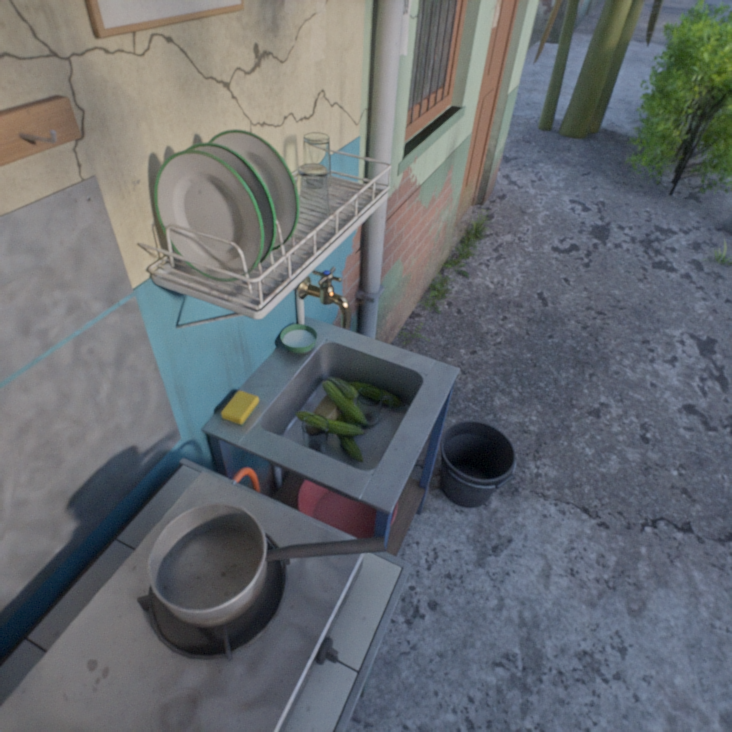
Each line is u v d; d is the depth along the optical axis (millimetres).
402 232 2172
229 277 836
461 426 1939
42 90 612
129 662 726
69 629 753
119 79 702
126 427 945
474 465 2062
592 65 4770
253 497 935
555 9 4631
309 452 1158
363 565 948
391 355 1422
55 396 772
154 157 803
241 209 763
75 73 642
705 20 5175
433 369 1388
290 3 985
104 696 694
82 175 698
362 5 1242
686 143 4080
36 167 636
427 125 2187
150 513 1002
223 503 791
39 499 810
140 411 967
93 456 890
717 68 3639
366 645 846
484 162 3704
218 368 1176
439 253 3011
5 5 547
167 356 990
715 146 4358
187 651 737
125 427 943
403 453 1171
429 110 2170
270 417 1276
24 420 735
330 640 786
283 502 1708
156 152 804
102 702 688
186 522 790
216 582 770
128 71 710
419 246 2519
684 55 4110
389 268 2170
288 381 1323
